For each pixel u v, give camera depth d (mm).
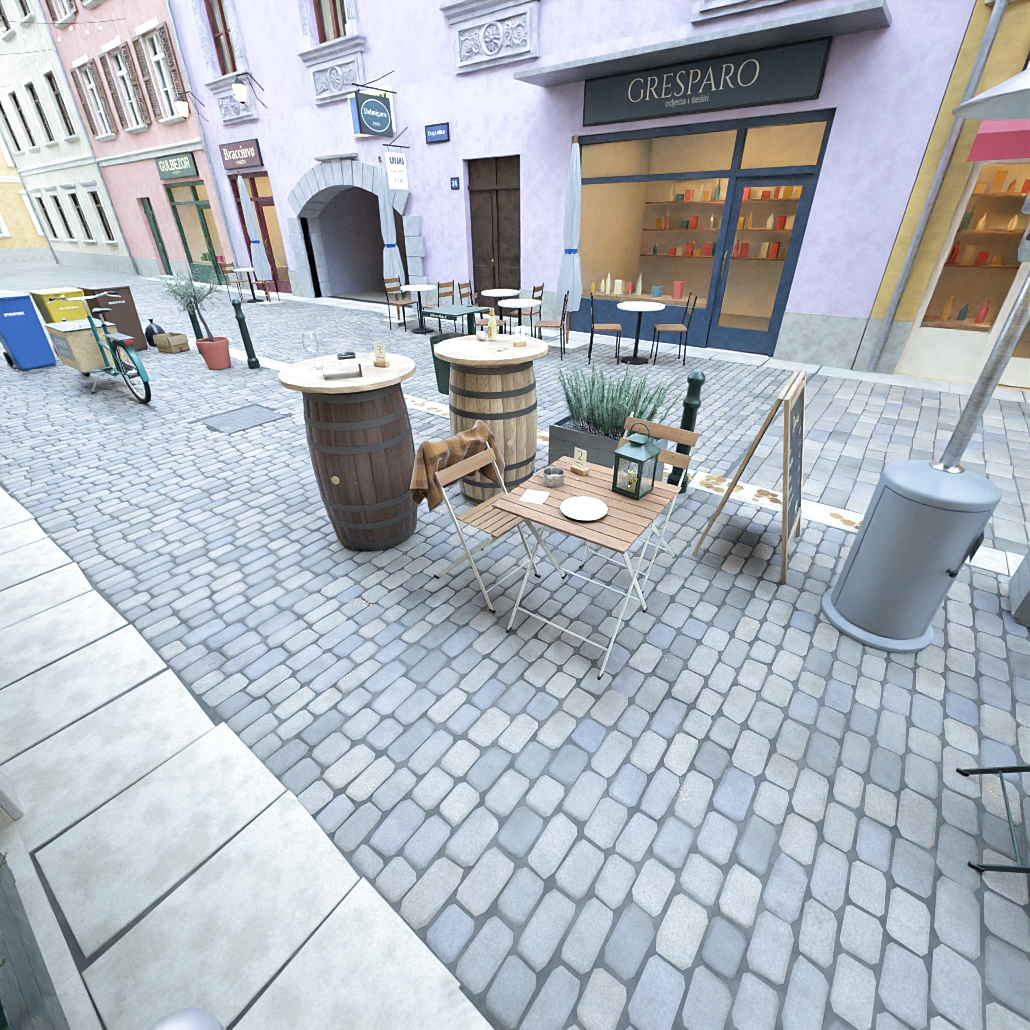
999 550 2994
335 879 1540
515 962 1364
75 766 1869
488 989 1322
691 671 2231
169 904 1488
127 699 2127
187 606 2646
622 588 2731
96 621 2545
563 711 2059
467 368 3002
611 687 2160
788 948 1384
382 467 2762
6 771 1856
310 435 2718
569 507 2035
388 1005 1292
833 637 2392
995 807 1702
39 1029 1090
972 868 1545
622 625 2479
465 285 8050
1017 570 2596
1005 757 1856
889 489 2118
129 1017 1278
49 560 3008
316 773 1836
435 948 1394
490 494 3391
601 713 2041
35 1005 1141
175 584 2797
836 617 2451
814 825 1660
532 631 2448
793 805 1721
